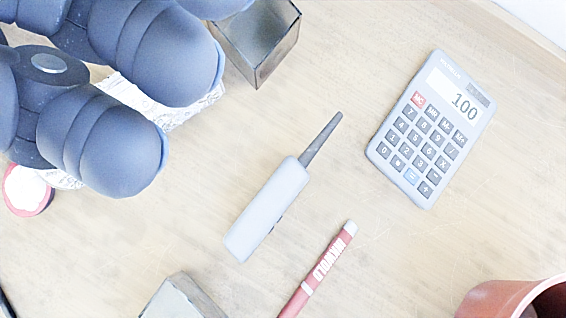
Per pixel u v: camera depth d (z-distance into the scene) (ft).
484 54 1.918
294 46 1.881
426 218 1.850
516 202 1.873
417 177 1.809
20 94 0.344
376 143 1.821
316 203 1.833
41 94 0.345
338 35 1.894
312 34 1.889
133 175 0.356
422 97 1.824
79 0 0.336
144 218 1.795
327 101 1.869
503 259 1.852
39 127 0.351
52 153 0.355
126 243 1.784
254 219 1.626
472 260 1.845
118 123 0.352
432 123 1.828
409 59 1.900
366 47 1.895
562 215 1.879
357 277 1.817
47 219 1.776
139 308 1.767
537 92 1.916
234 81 1.857
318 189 1.838
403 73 1.894
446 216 1.854
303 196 1.833
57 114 0.348
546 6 1.624
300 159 1.680
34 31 0.345
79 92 0.359
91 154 0.346
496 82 1.910
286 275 1.804
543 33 1.765
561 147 1.902
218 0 0.287
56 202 1.783
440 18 1.921
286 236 1.816
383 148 1.813
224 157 1.830
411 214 1.848
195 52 0.338
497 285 1.673
